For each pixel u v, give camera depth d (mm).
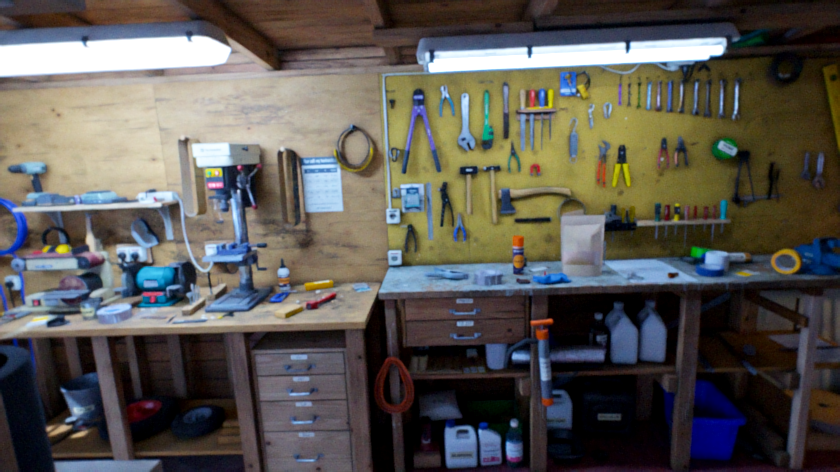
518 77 2435
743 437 2538
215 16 1829
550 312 2794
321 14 2057
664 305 2757
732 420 2286
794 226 2537
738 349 2435
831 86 2362
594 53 1878
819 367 2229
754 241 2559
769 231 2547
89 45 1690
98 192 2477
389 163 2538
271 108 2502
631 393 2549
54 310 2366
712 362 2306
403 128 2501
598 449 2489
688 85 2417
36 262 2373
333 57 2550
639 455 2428
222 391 2948
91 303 2210
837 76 2353
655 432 2613
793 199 2510
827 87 2378
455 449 2358
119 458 2254
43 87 2530
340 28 2245
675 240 2571
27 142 2576
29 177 2486
